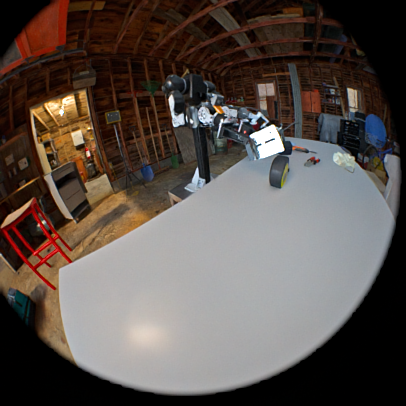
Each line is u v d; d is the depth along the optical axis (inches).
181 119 20.34
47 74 28.50
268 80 106.76
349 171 8.76
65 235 44.46
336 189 7.71
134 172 92.25
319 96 64.46
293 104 100.31
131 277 5.97
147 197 73.41
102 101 66.07
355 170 8.14
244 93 138.96
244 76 128.64
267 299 3.39
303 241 5.42
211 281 5.37
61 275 4.77
